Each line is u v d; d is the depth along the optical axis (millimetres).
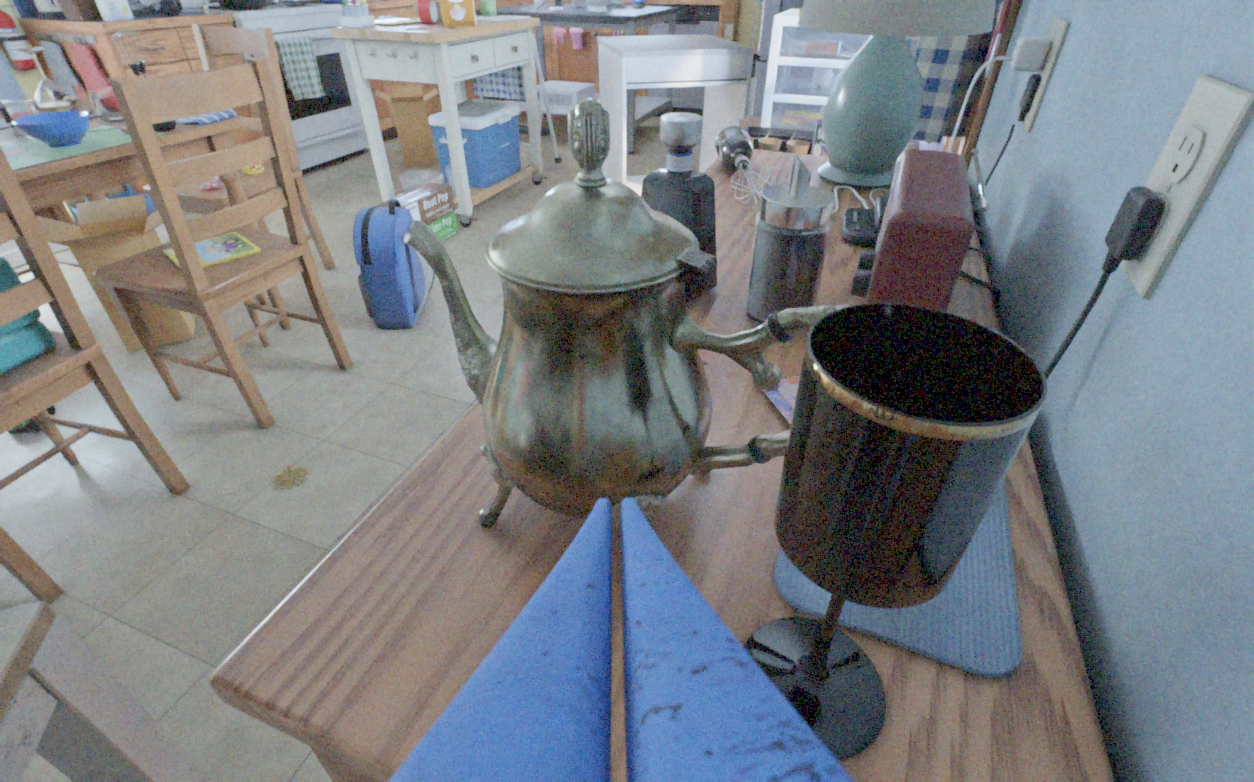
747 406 490
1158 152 391
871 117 888
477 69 2899
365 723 286
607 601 101
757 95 2525
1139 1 478
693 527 385
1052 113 644
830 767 60
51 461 1670
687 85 2671
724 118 3028
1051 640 322
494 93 3588
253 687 299
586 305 268
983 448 165
